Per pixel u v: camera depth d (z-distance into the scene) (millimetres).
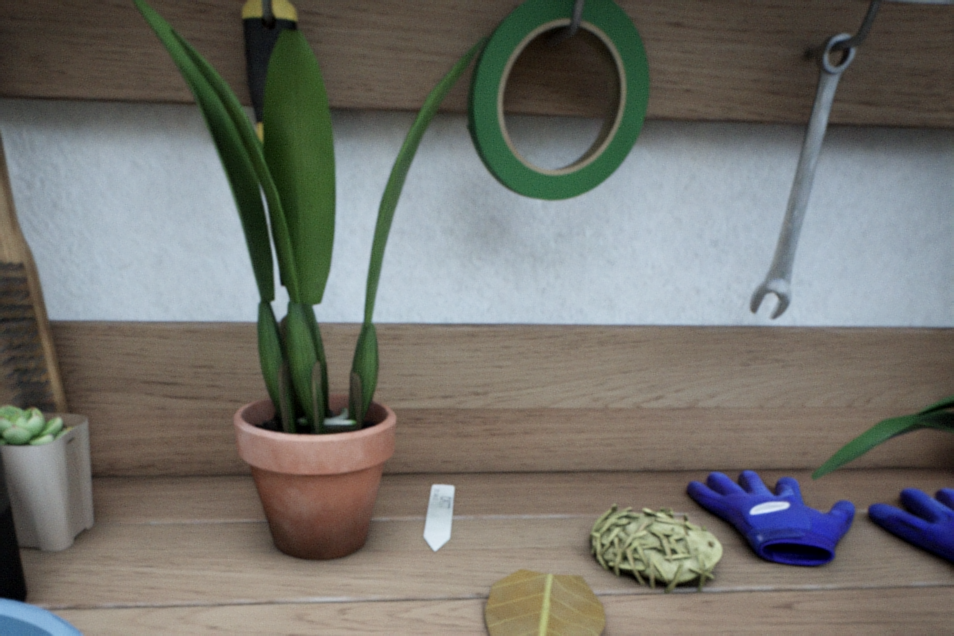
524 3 444
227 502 573
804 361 616
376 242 411
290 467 438
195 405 590
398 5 474
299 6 470
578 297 604
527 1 444
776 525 510
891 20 502
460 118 534
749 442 649
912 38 508
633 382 612
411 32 482
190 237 557
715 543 479
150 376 575
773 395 629
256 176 417
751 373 617
